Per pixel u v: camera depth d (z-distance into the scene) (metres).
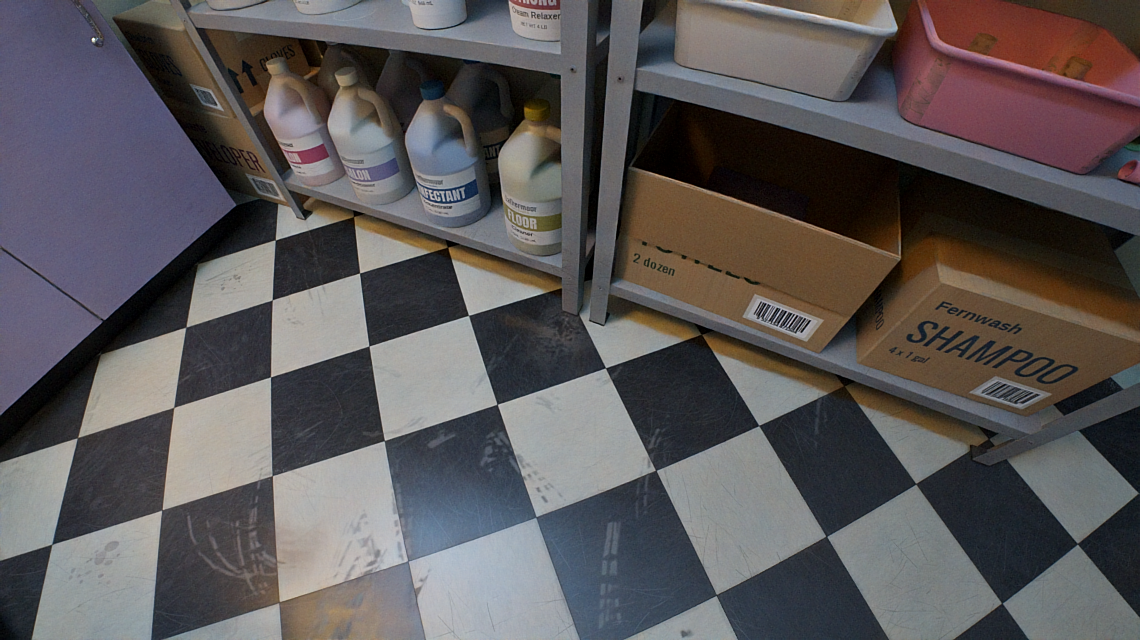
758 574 0.687
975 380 0.669
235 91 0.914
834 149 0.755
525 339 0.964
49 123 0.694
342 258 1.114
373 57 1.089
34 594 0.651
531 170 0.746
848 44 0.419
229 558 0.701
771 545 0.713
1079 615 0.616
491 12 0.640
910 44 0.477
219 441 0.827
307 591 0.676
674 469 0.797
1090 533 0.688
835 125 0.463
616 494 0.773
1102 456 0.771
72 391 0.891
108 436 0.828
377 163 0.925
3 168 0.656
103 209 0.825
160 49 0.915
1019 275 0.565
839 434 0.824
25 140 0.671
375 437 0.837
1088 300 0.537
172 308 1.030
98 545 0.703
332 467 0.801
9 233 0.692
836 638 0.625
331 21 0.650
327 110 0.983
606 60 0.860
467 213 0.939
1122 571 0.648
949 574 0.667
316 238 1.162
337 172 1.068
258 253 1.135
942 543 0.697
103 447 0.814
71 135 0.731
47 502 0.745
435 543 0.726
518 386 0.900
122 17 0.903
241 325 0.995
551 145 0.763
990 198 0.668
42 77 0.662
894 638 0.619
